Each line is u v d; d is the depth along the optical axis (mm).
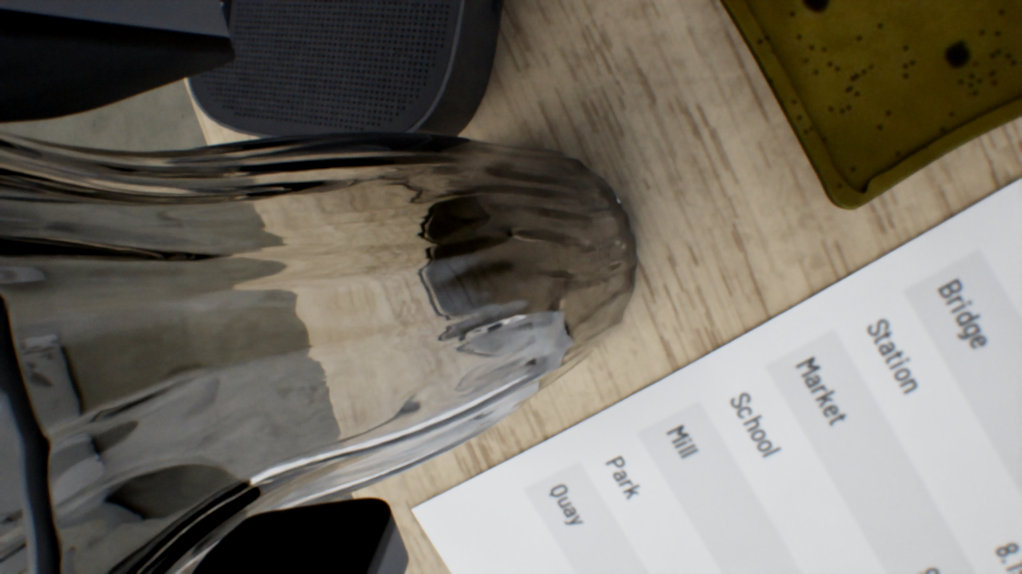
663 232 227
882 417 210
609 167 230
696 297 227
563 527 253
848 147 194
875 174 192
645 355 235
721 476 231
